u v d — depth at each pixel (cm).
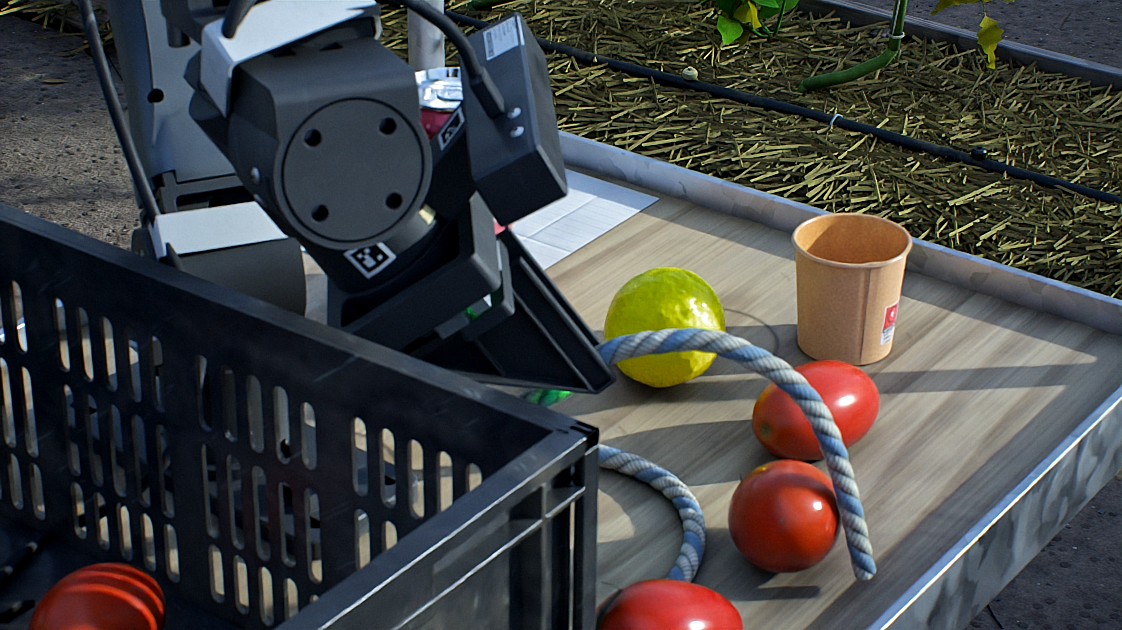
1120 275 256.9
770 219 139.9
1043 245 262.2
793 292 132.9
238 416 97.1
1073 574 218.1
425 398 90.2
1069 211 269.9
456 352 101.5
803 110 292.1
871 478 116.1
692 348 102.3
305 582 98.7
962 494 114.9
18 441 106.9
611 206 142.0
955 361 126.3
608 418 120.8
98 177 289.9
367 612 78.0
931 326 129.6
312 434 117.0
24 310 102.8
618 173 145.3
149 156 107.3
